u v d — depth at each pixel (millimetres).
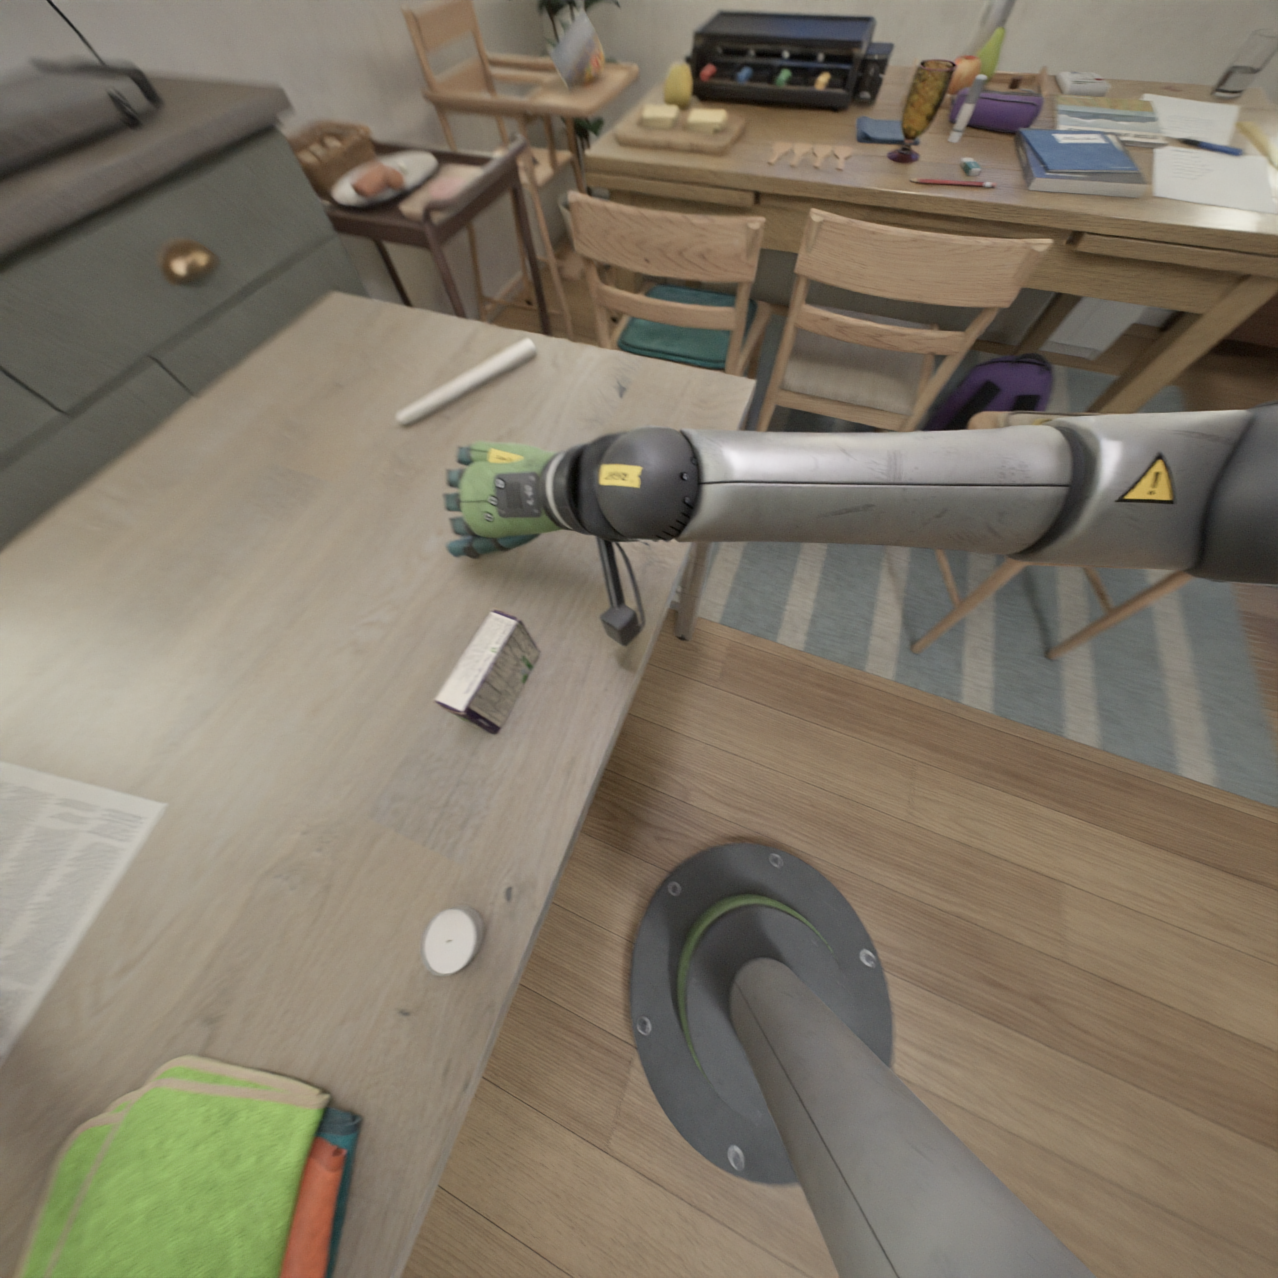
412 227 932
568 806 339
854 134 1046
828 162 975
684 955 850
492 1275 730
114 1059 278
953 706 1148
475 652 323
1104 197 857
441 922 295
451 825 335
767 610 1292
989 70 1105
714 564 1374
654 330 1166
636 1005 851
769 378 1790
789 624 1269
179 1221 232
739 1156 747
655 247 823
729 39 1075
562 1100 825
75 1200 245
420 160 1112
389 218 1003
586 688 383
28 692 398
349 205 1042
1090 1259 719
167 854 332
